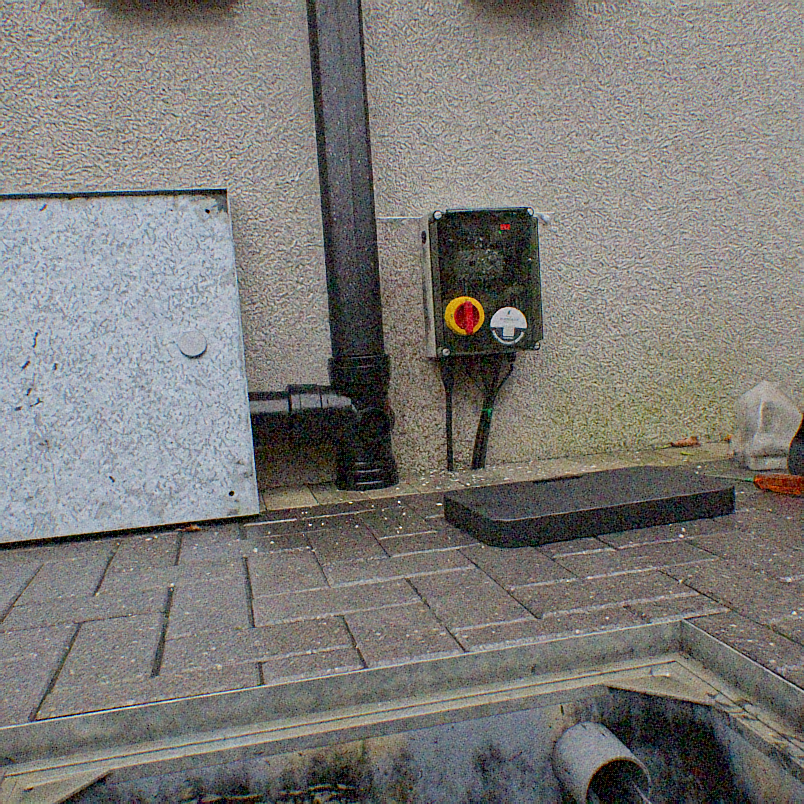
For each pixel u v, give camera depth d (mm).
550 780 774
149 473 1414
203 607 976
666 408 1912
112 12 1578
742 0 1879
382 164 1718
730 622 824
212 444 1451
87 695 748
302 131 1674
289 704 748
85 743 709
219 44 1623
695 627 813
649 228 1867
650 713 779
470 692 769
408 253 1745
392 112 1714
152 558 1214
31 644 888
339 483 1648
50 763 688
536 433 1838
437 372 1775
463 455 1806
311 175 1684
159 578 1110
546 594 939
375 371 1610
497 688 773
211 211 1608
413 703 754
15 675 807
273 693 744
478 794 758
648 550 1090
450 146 1747
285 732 721
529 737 765
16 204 1538
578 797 719
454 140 1747
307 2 1579
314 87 1589
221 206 1616
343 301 1601
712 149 1889
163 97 1606
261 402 1583
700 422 1936
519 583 986
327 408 1596
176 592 1042
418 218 1732
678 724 766
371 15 1690
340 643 835
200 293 1545
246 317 1675
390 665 769
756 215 1928
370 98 1702
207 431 1457
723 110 1888
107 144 1592
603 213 1838
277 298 1689
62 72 1564
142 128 1602
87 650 863
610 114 1825
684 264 1894
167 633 898
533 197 1800
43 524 1354
